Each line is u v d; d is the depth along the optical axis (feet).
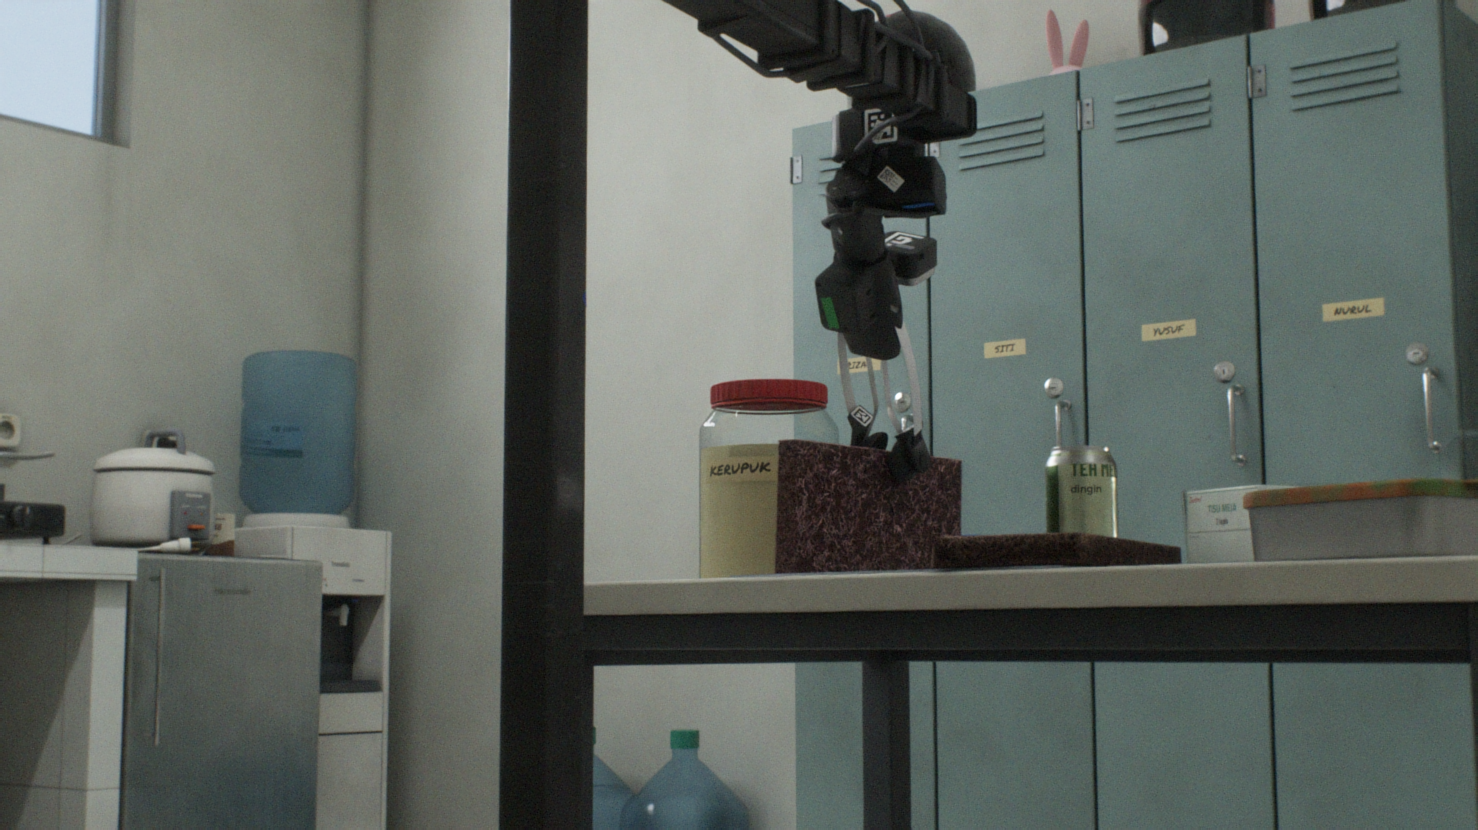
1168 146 10.148
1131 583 4.388
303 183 15.820
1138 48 11.876
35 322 13.777
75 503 13.919
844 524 5.530
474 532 15.102
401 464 15.707
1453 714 8.957
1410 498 4.215
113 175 14.387
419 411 15.633
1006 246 10.707
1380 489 4.259
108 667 11.917
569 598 3.676
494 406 15.098
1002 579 4.598
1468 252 9.379
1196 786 9.708
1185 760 9.758
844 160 5.261
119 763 11.925
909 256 5.483
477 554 15.057
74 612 11.999
